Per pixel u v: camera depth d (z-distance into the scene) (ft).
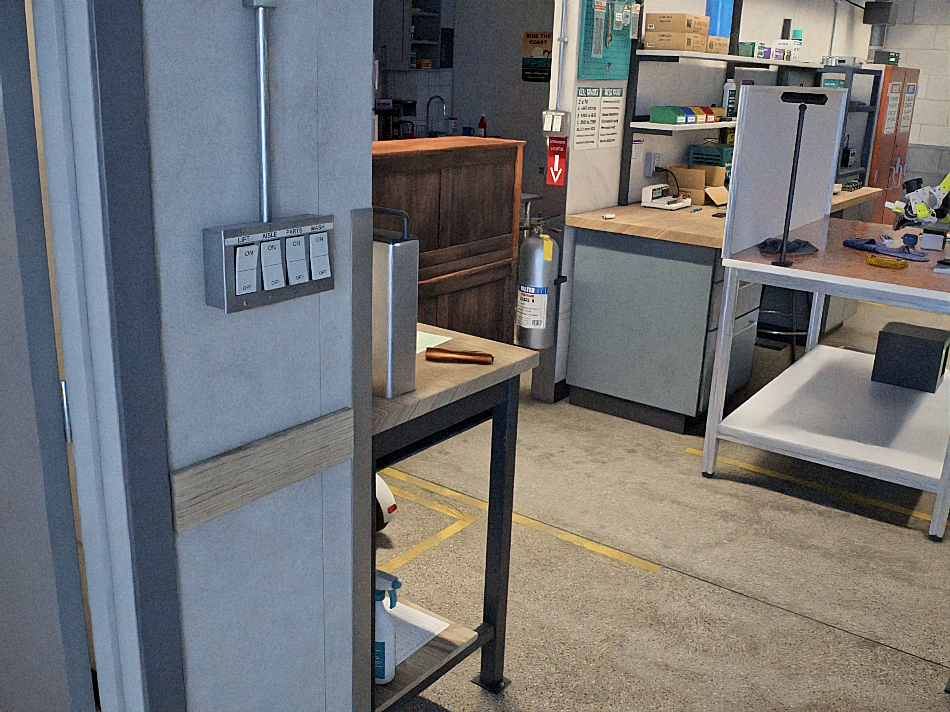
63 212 3.784
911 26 25.366
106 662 4.442
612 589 9.391
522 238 20.784
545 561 9.882
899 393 13.230
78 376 3.998
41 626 4.553
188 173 3.991
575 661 8.219
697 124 14.574
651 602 9.183
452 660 7.210
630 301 13.483
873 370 13.686
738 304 13.572
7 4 3.614
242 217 4.280
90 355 3.968
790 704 7.734
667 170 15.293
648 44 14.044
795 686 7.968
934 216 12.433
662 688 7.892
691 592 9.385
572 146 13.430
